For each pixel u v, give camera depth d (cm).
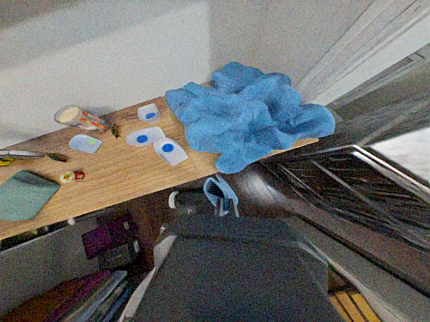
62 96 30.5
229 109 30.7
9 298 65.3
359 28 15.6
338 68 19.6
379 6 13.6
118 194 31.3
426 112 30.8
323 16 19.0
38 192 30.7
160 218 114.0
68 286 65.8
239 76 33.7
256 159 29.4
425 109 32.6
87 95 32.3
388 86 78.6
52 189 32.5
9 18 17.2
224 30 27.0
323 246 64.6
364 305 46.3
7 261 69.9
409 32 13.8
